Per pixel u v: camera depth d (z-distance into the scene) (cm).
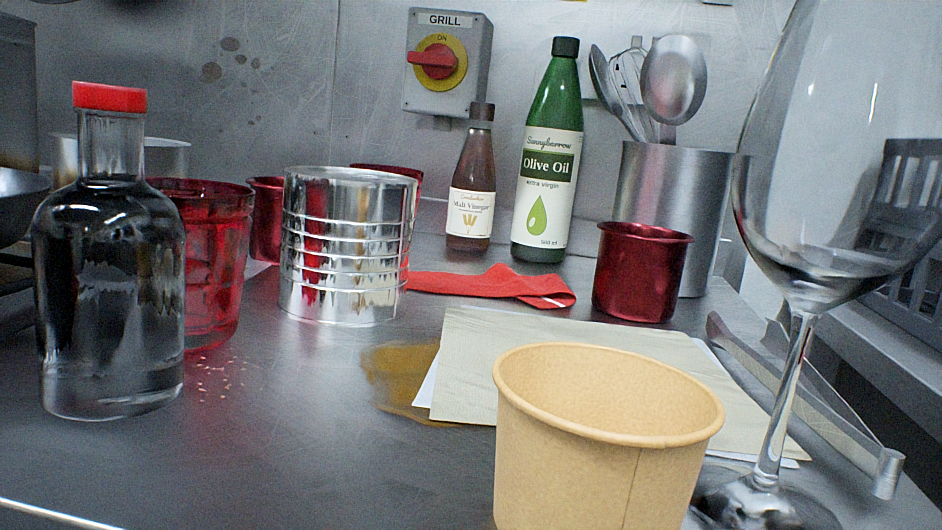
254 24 88.7
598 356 28.2
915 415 48.6
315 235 43.8
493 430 32.3
